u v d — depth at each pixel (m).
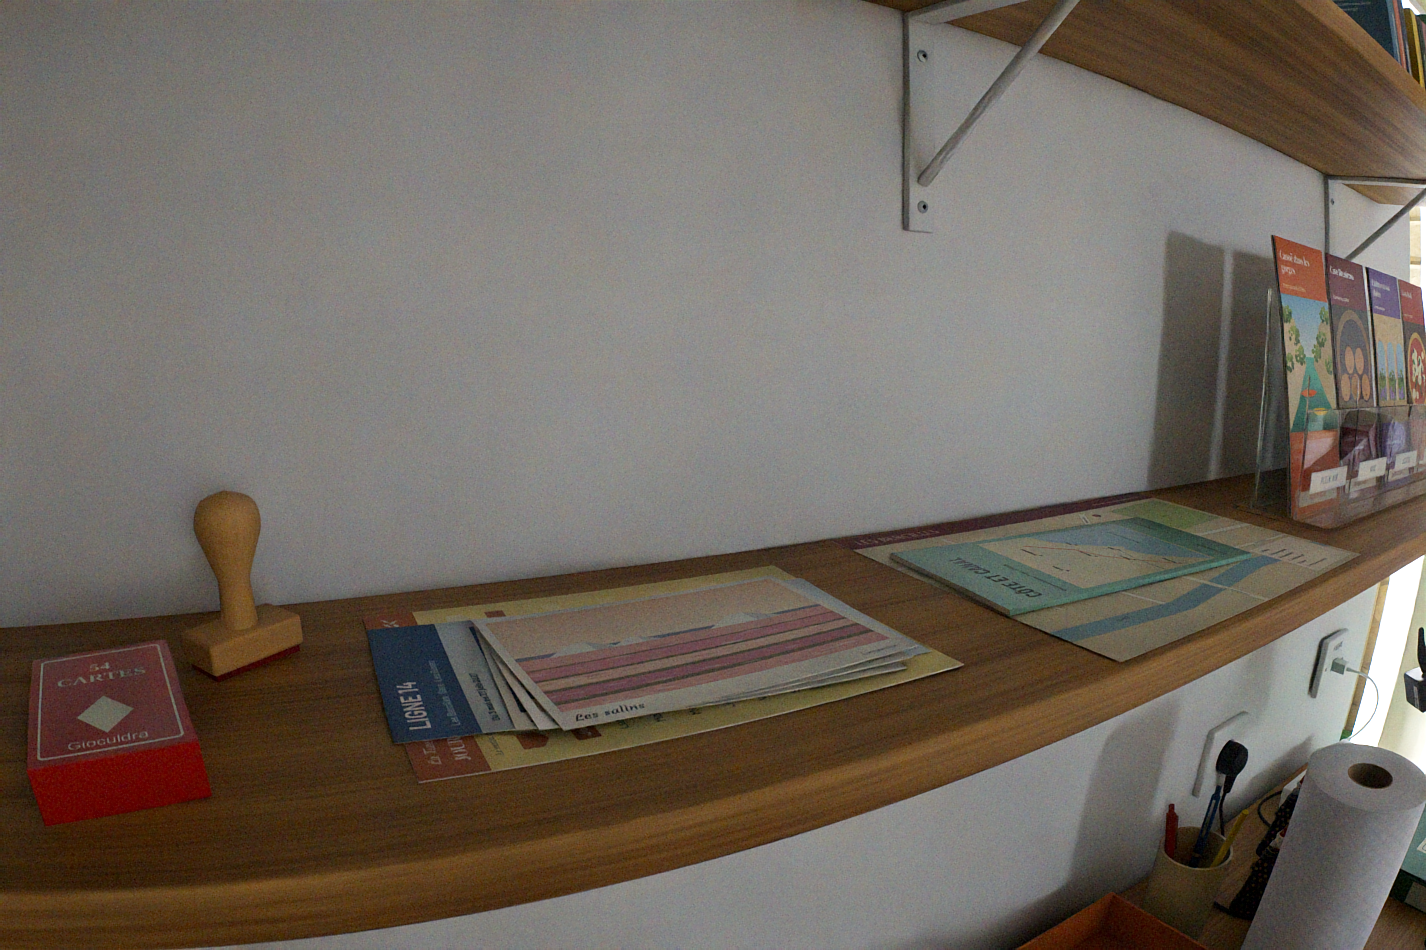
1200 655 0.367
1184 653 0.359
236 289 0.355
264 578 0.384
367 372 0.392
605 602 0.413
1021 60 0.422
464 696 0.306
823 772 0.268
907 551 0.491
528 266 0.419
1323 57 0.411
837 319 0.507
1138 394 0.652
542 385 0.434
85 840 0.186
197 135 0.330
